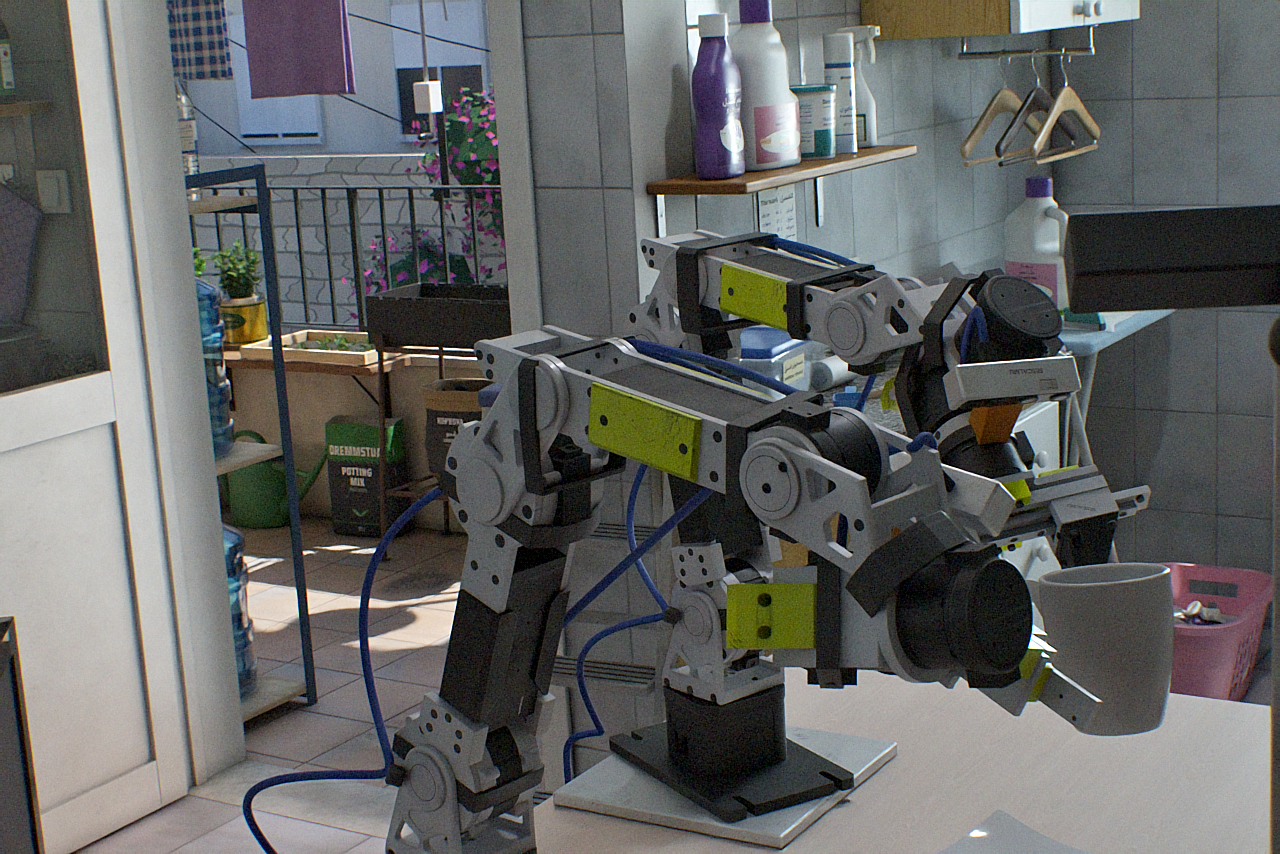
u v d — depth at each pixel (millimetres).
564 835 1637
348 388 6222
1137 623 1257
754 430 1175
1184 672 4144
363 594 1408
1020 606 1068
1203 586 4867
